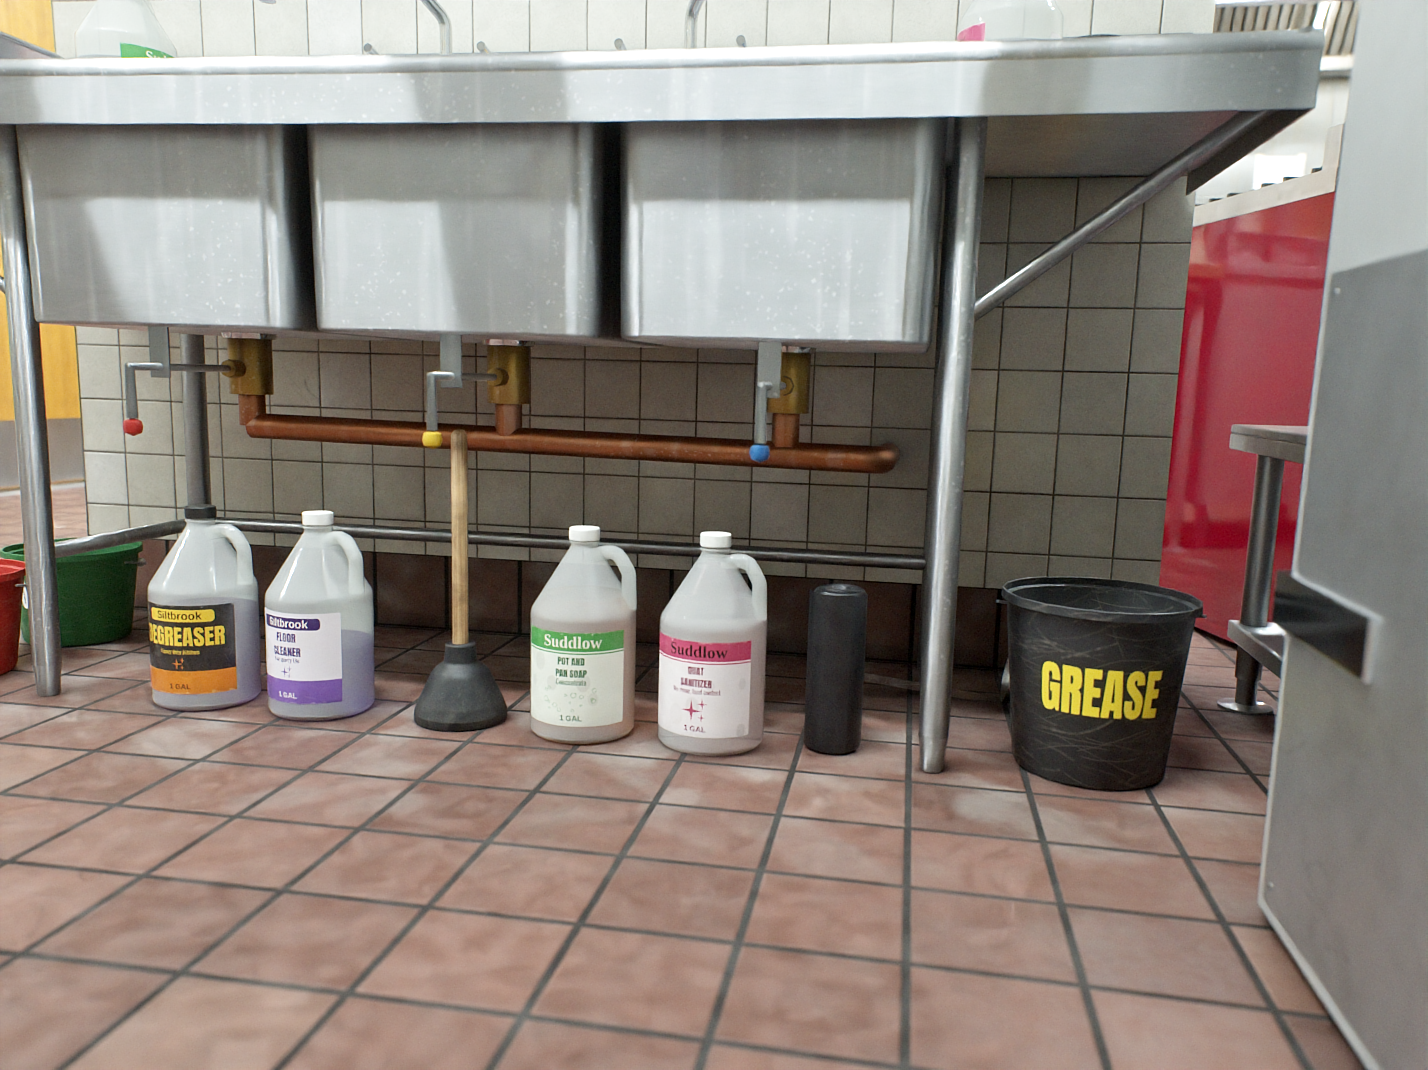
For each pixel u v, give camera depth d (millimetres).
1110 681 1379
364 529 1971
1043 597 1585
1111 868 1191
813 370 1984
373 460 2163
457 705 1574
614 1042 857
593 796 1348
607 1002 910
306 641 1577
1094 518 1933
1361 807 857
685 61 1318
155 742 1501
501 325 1452
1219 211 2274
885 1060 844
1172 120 1386
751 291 1386
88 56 1816
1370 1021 825
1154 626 1364
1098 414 1907
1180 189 1834
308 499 2200
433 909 1058
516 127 1407
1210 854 1235
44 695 1691
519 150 1411
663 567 2088
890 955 996
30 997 902
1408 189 841
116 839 1197
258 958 965
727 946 1003
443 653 2004
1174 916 1088
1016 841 1252
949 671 1439
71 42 2149
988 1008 918
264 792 1335
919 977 962
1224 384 2243
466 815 1281
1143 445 1901
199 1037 853
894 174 1333
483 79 1366
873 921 1058
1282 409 2053
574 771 1430
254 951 976
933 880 1148
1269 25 5158
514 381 1670
